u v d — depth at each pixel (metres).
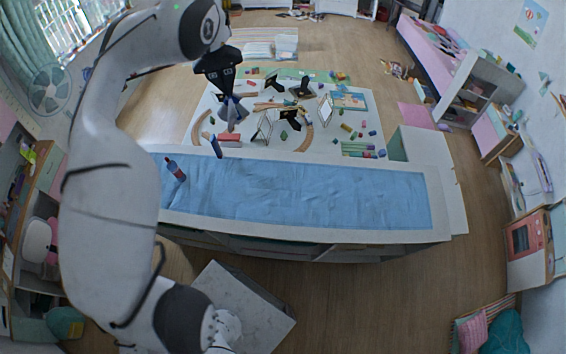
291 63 2.495
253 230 0.723
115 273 0.131
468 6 1.648
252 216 0.747
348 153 1.114
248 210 0.758
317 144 1.160
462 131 1.950
